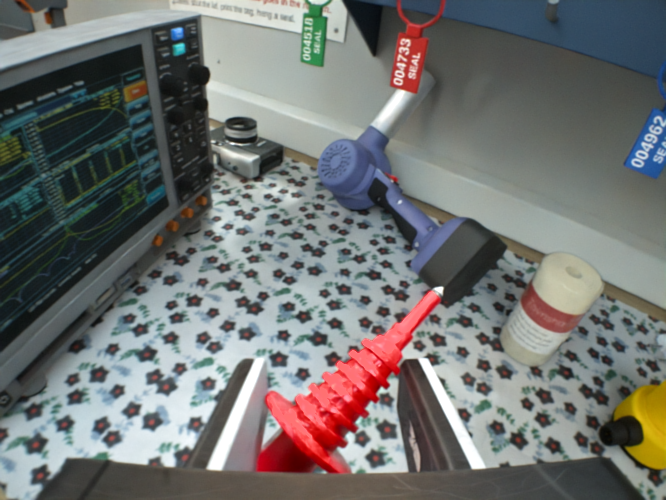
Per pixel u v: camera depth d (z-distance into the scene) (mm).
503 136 475
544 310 302
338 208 517
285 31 574
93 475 53
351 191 465
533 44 401
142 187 325
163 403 287
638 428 263
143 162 317
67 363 301
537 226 469
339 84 571
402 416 112
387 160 481
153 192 341
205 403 291
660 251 411
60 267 261
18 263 226
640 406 275
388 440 282
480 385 326
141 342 327
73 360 304
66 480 51
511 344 343
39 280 246
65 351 309
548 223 459
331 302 387
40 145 219
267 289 392
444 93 491
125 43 257
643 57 207
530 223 473
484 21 251
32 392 269
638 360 357
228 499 51
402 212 420
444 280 355
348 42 528
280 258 430
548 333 310
